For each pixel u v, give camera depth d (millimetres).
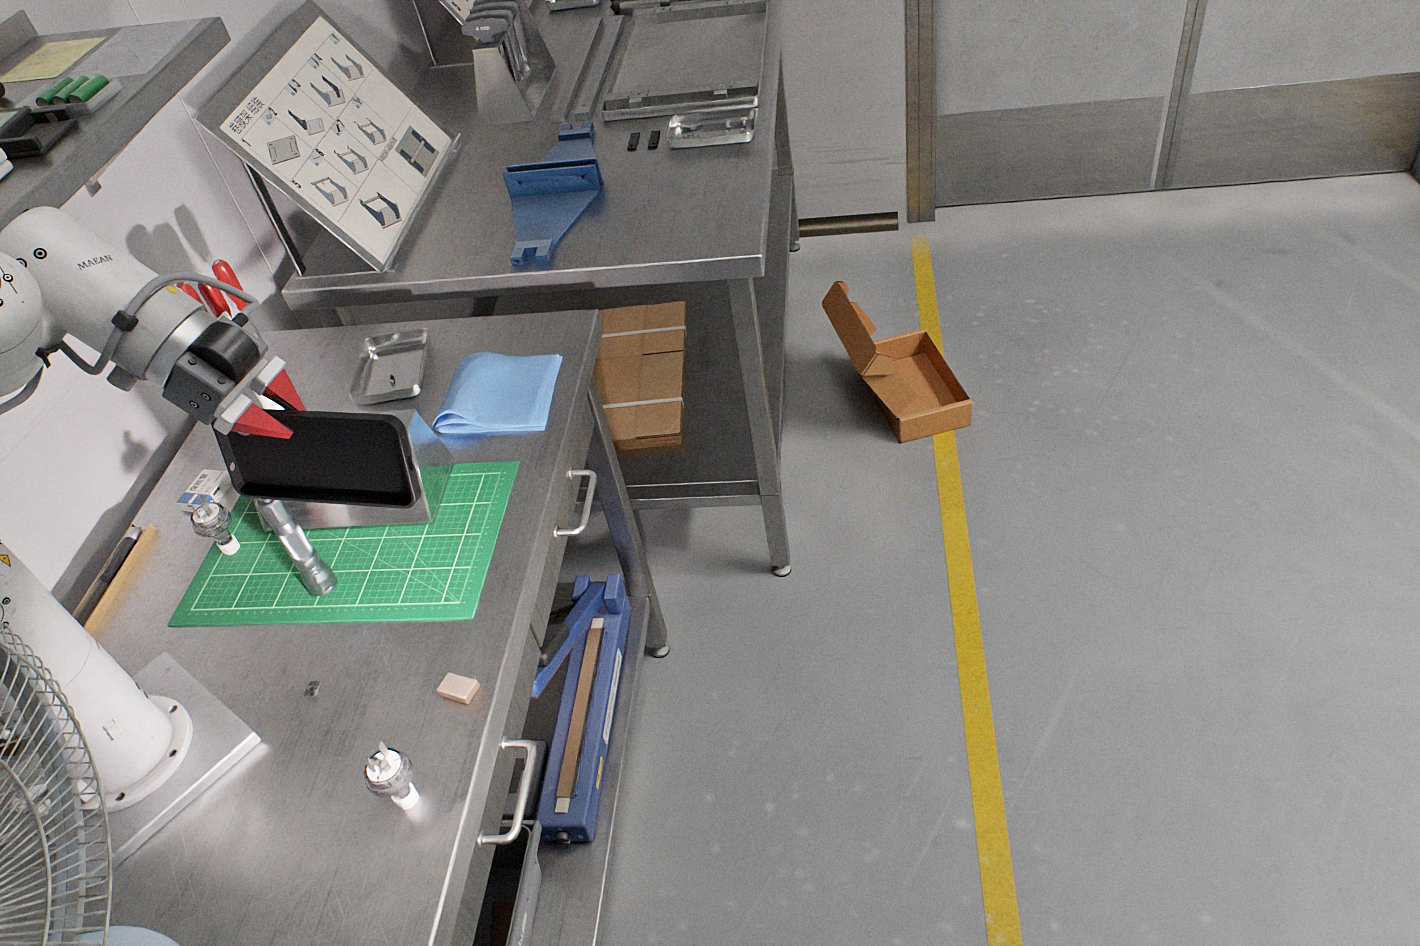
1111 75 2716
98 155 1003
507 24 1954
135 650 1135
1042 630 1937
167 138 1468
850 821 1718
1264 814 1636
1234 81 2705
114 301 760
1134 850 1622
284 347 1528
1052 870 1616
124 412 1358
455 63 2232
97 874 933
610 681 1678
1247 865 1583
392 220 1698
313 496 872
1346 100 2720
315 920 885
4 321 680
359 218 1637
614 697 1695
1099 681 1844
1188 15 2594
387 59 2176
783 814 1743
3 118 994
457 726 1008
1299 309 2500
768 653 1982
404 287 1622
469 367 1391
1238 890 1559
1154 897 1567
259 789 986
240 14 1658
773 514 1979
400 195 1743
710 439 2072
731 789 1788
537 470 1259
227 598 1169
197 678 1095
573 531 1338
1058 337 2543
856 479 2284
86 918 915
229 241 1601
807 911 1621
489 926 1464
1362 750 1690
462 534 1193
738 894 1655
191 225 1512
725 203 1658
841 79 2713
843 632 1994
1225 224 2793
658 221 1646
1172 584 1973
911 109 2752
